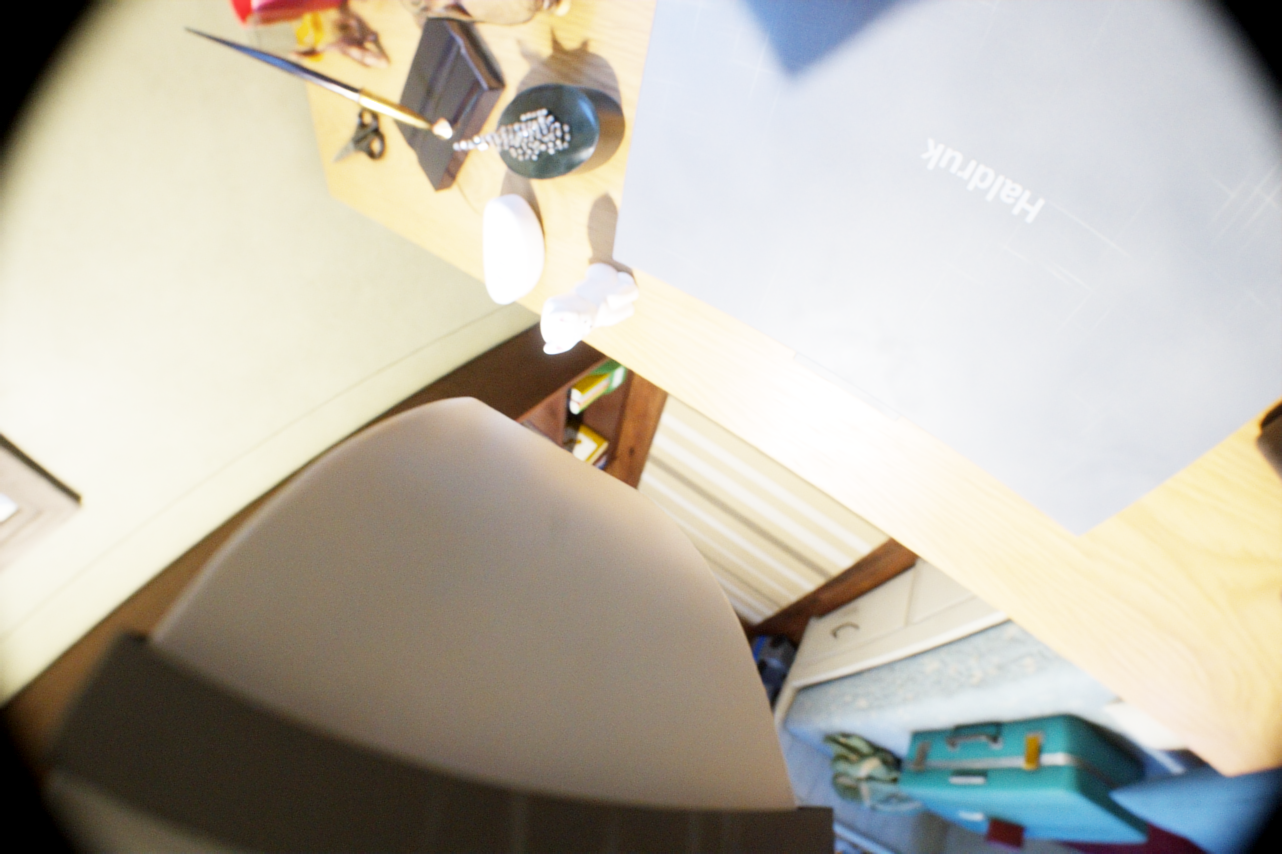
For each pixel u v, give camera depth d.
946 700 0.706
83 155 0.189
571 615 0.050
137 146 0.231
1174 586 0.157
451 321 0.850
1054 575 0.210
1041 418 0.151
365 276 0.605
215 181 0.326
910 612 1.015
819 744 1.218
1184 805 0.229
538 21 0.186
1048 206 0.108
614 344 0.325
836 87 0.125
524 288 0.317
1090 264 0.108
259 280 0.447
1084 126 0.086
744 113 0.150
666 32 0.142
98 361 0.293
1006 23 0.081
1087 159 0.091
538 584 0.050
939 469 0.226
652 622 0.059
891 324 0.172
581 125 0.195
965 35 0.090
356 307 0.623
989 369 0.155
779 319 0.205
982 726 0.651
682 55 0.146
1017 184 0.110
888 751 0.970
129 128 0.215
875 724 0.907
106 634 0.370
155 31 0.181
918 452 0.229
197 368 0.421
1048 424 0.150
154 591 0.444
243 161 0.342
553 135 0.190
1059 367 0.135
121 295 0.290
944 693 0.722
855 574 1.364
